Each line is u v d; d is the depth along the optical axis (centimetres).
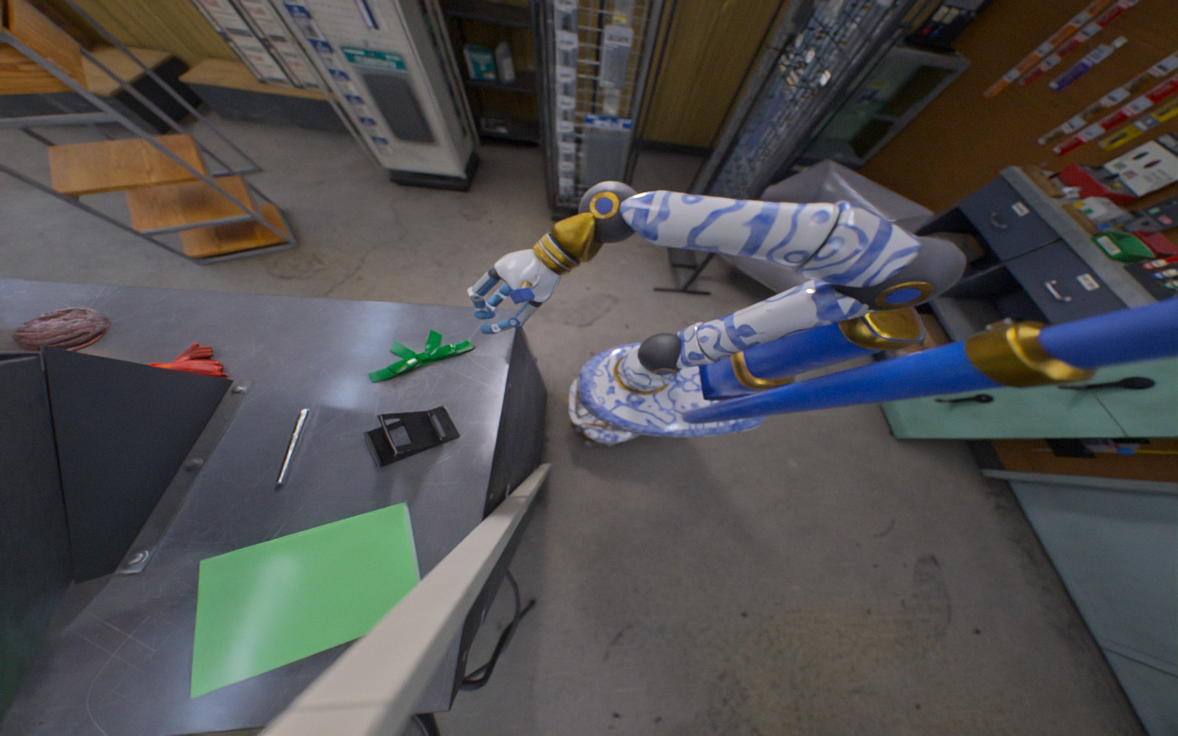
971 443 163.7
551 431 140.3
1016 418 116.8
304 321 48.6
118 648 30.5
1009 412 118.8
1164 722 112.7
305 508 37.6
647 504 131.3
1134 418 92.5
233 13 161.1
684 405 70.0
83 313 43.8
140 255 154.4
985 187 134.9
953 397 136.4
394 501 39.1
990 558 139.3
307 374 44.9
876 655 117.2
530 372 78.7
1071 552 135.7
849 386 28.0
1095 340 15.3
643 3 171.8
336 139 213.6
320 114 205.0
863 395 27.2
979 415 127.4
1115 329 14.8
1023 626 128.2
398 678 12.8
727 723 103.2
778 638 115.7
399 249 176.8
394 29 123.8
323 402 43.4
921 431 147.8
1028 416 113.8
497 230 193.5
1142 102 119.7
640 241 205.6
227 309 47.9
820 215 25.0
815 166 143.7
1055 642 127.0
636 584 117.8
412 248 178.4
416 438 39.0
